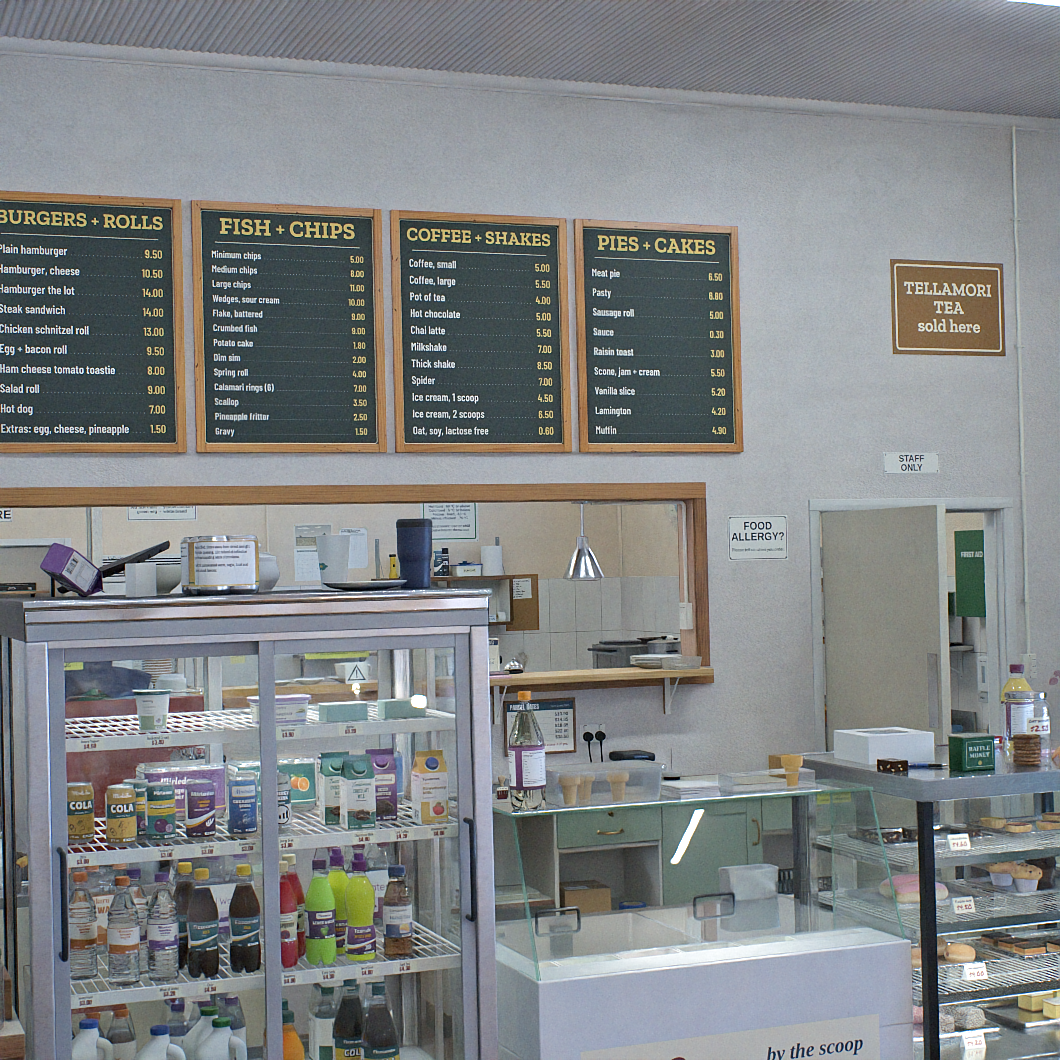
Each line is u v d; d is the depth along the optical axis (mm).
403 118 7580
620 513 14244
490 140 7717
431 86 7624
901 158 8445
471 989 4172
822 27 7121
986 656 9672
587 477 7840
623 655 12817
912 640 7521
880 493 8362
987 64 7696
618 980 4280
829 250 8296
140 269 7166
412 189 7587
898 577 7617
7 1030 3806
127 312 7144
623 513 14208
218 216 7283
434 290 7602
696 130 8068
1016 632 8611
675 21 6973
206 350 7252
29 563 16100
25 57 7036
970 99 8294
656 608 13659
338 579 4516
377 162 7535
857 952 4513
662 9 6834
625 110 7946
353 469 7467
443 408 7604
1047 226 8730
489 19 6909
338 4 6661
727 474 8082
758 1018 4410
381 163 7541
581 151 7866
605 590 14209
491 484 7663
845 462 8300
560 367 7797
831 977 4485
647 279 7955
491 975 4183
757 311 8156
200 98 7277
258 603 3998
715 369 8063
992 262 8612
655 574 13681
